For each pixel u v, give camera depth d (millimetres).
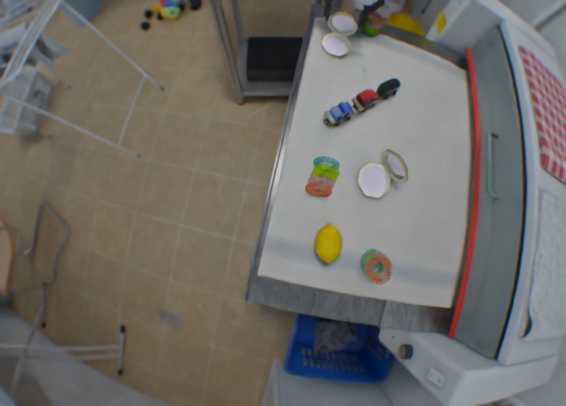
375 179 467
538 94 290
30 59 710
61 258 1286
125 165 1340
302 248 462
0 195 1338
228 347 1235
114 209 1314
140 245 1293
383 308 453
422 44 510
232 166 1331
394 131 482
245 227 1299
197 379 1213
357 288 453
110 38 1448
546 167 275
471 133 482
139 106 1377
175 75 1394
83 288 1267
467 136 483
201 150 1342
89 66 1425
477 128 445
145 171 1334
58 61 1448
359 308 451
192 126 1357
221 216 1305
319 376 961
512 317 274
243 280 1272
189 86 1384
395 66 499
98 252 1290
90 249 1292
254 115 1359
